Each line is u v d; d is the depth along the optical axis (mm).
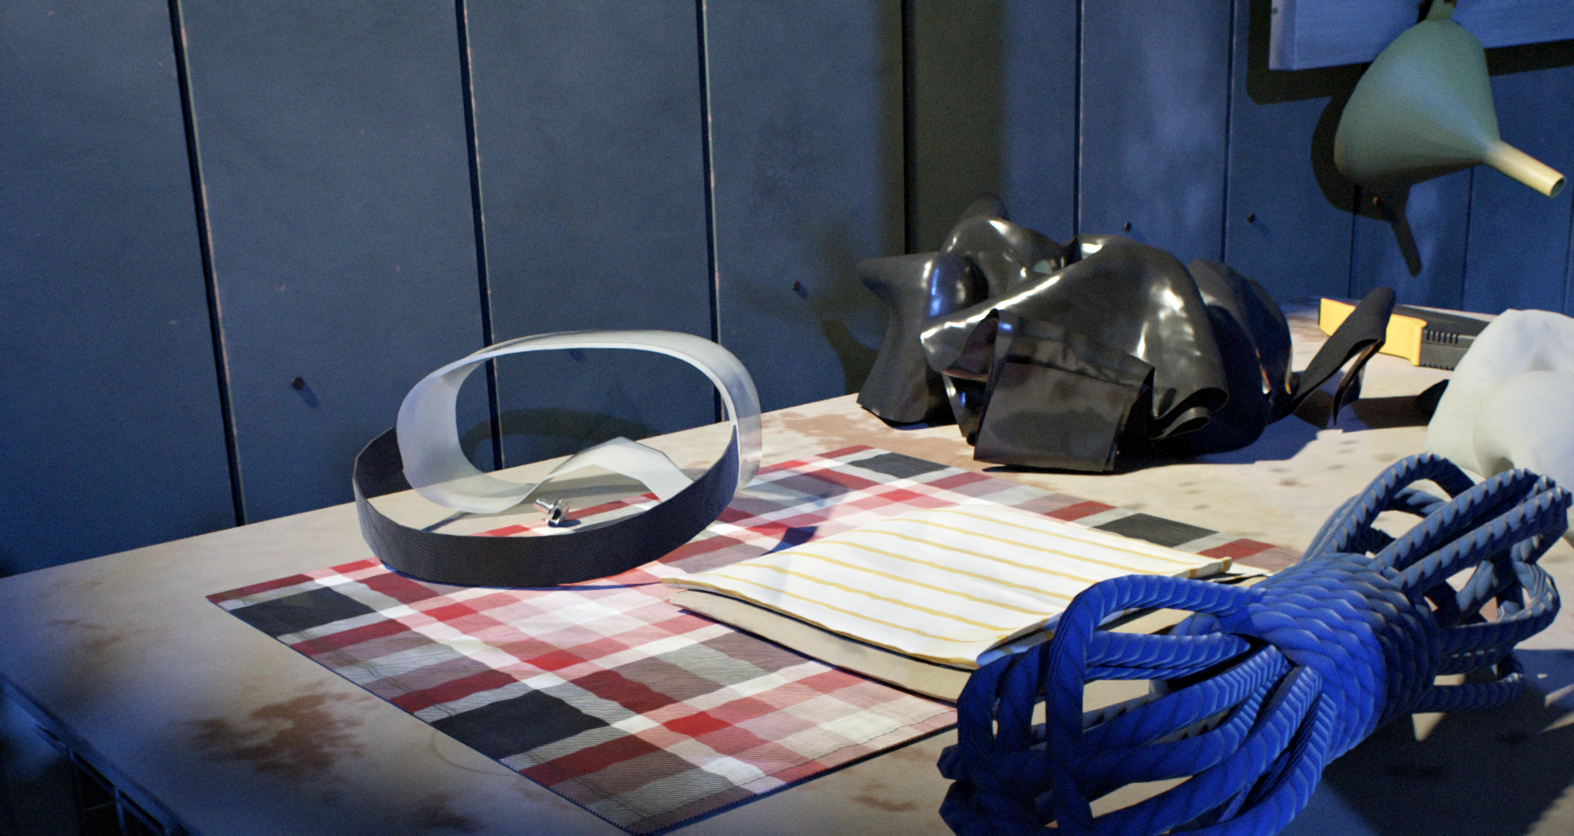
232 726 625
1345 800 527
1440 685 547
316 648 689
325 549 819
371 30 936
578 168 1023
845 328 1158
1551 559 718
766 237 1107
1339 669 481
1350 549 540
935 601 676
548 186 1015
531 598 732
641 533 733
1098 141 1251
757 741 584
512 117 993
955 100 1170
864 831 524
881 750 577
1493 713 580
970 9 1160
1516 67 1507
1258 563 726
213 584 778
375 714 628
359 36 933
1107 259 884
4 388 872
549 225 1021
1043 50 1204
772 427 992
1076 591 678
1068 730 416
